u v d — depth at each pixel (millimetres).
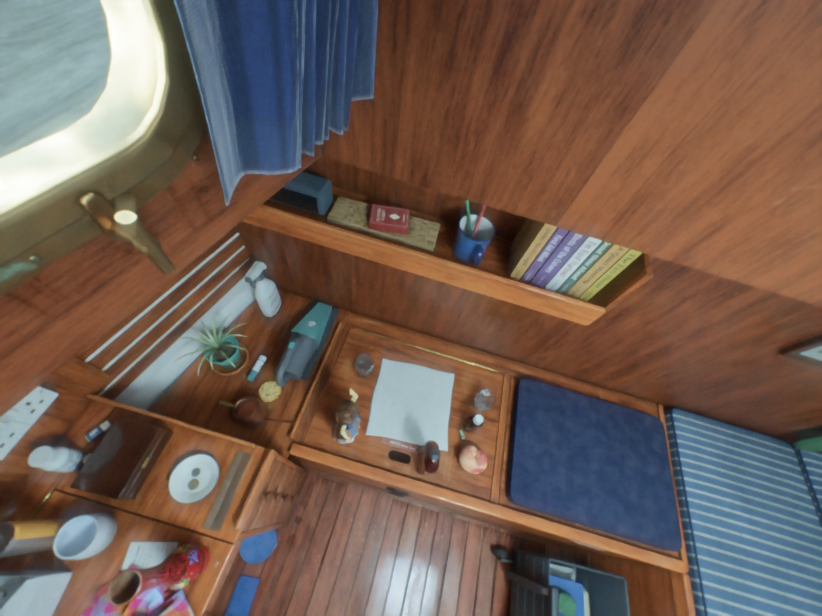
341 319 1327
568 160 348
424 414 1179
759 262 391
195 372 1137
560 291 734
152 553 725
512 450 1129
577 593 1277
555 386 1268
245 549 1269
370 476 1036
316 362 1220
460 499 1042
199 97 240
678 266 774
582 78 288
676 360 1079
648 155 325
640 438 1206
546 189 382
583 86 292
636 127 308
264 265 1117
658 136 309
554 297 698
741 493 1166
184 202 278
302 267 1180
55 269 216
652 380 1217
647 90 283
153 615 663
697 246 394
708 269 416
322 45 232
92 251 231
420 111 345
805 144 287
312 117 258
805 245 360
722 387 1141
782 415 1192
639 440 1201
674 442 1247
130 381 980
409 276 1066
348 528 1432
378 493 1518
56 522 687
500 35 277
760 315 834
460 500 1040
